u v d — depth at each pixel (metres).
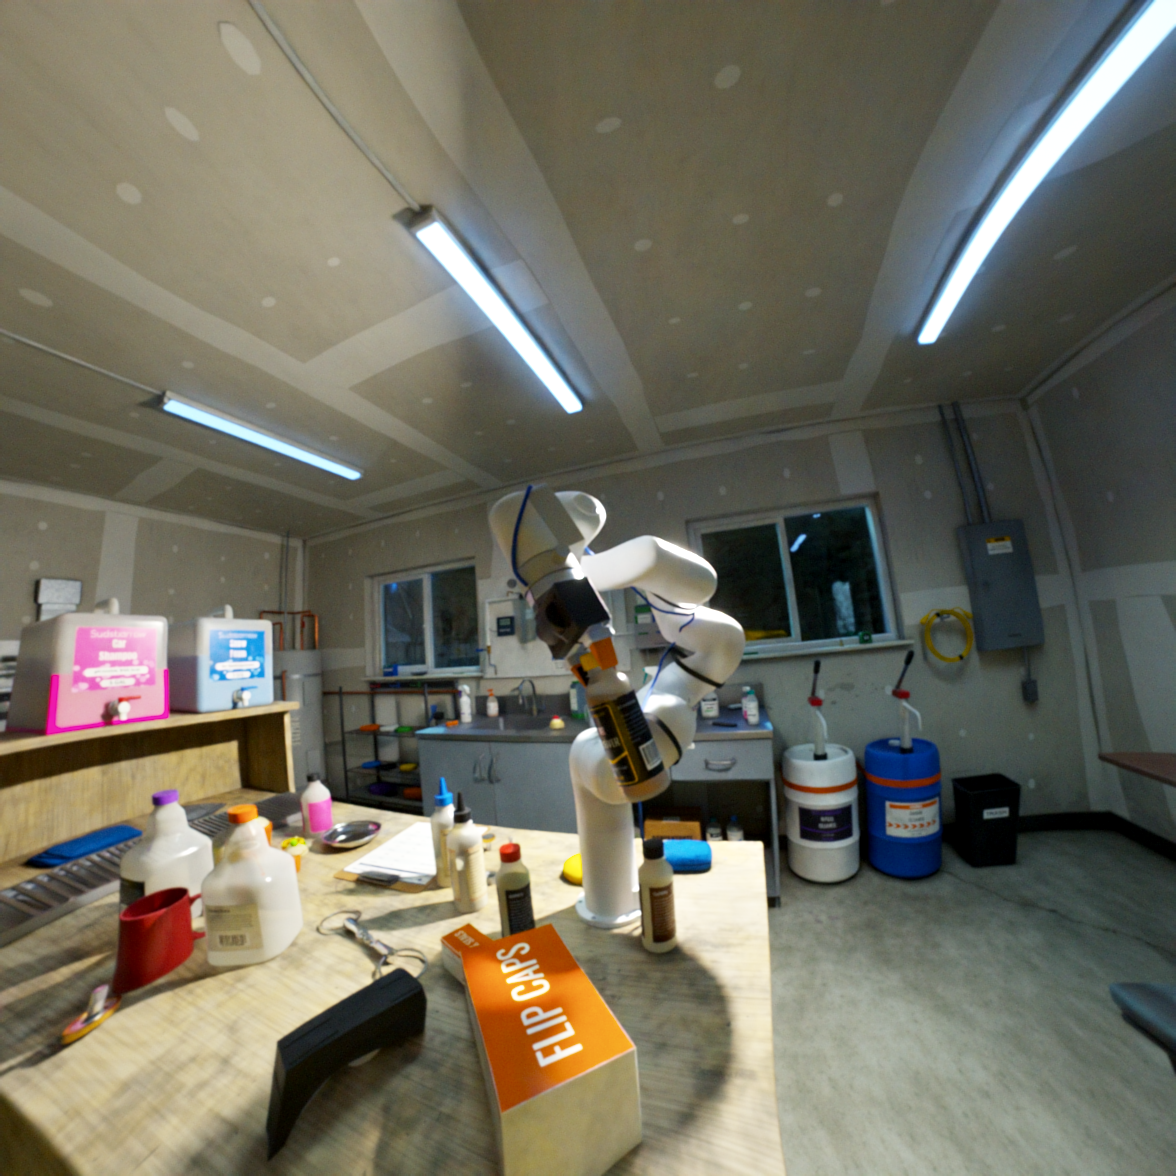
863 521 8.235
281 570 3.606
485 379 1.814
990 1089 0.830
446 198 0.942
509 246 1.136
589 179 0.933
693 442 2.634
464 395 1.918
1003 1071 0.858
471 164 0.854
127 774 0.988
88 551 2.150
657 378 1.920
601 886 0.618
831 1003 1.120
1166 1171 0.760
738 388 2.033
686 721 0.623
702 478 2.645
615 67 0.662
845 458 2.362
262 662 1.205
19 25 0.602
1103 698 1.683
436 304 1.335
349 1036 0.333
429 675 3.150
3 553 1.815
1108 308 1.302
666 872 0.547
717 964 0.485
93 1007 0.401
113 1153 0.305
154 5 0.572
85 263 0.894
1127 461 1.430
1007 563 1.914
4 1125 0.351
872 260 1.185
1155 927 1.187
